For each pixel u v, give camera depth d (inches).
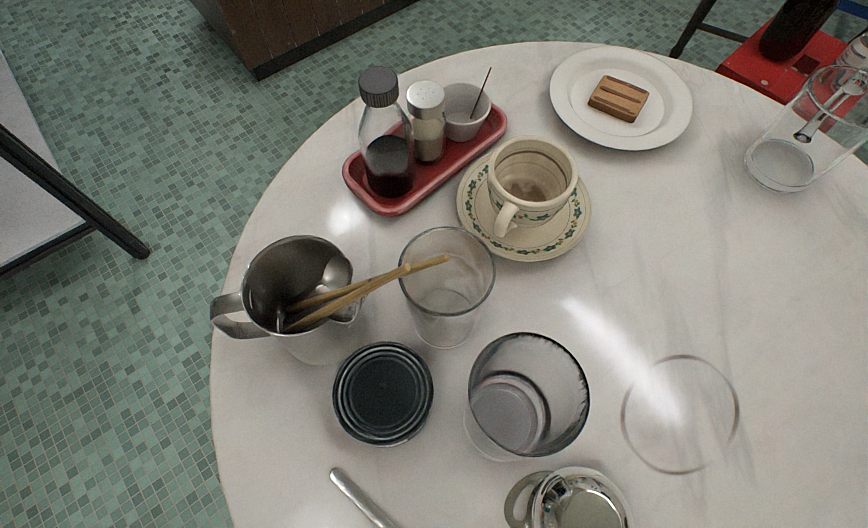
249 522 14.37
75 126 60.36
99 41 67.64
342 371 15.27
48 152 46.87
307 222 19.24
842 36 67.78
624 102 21.14
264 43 59.04
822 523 14.33
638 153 20.83
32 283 50.34
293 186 20.06
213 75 64.47
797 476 14.92
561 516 12.94
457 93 20.74
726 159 20.66
